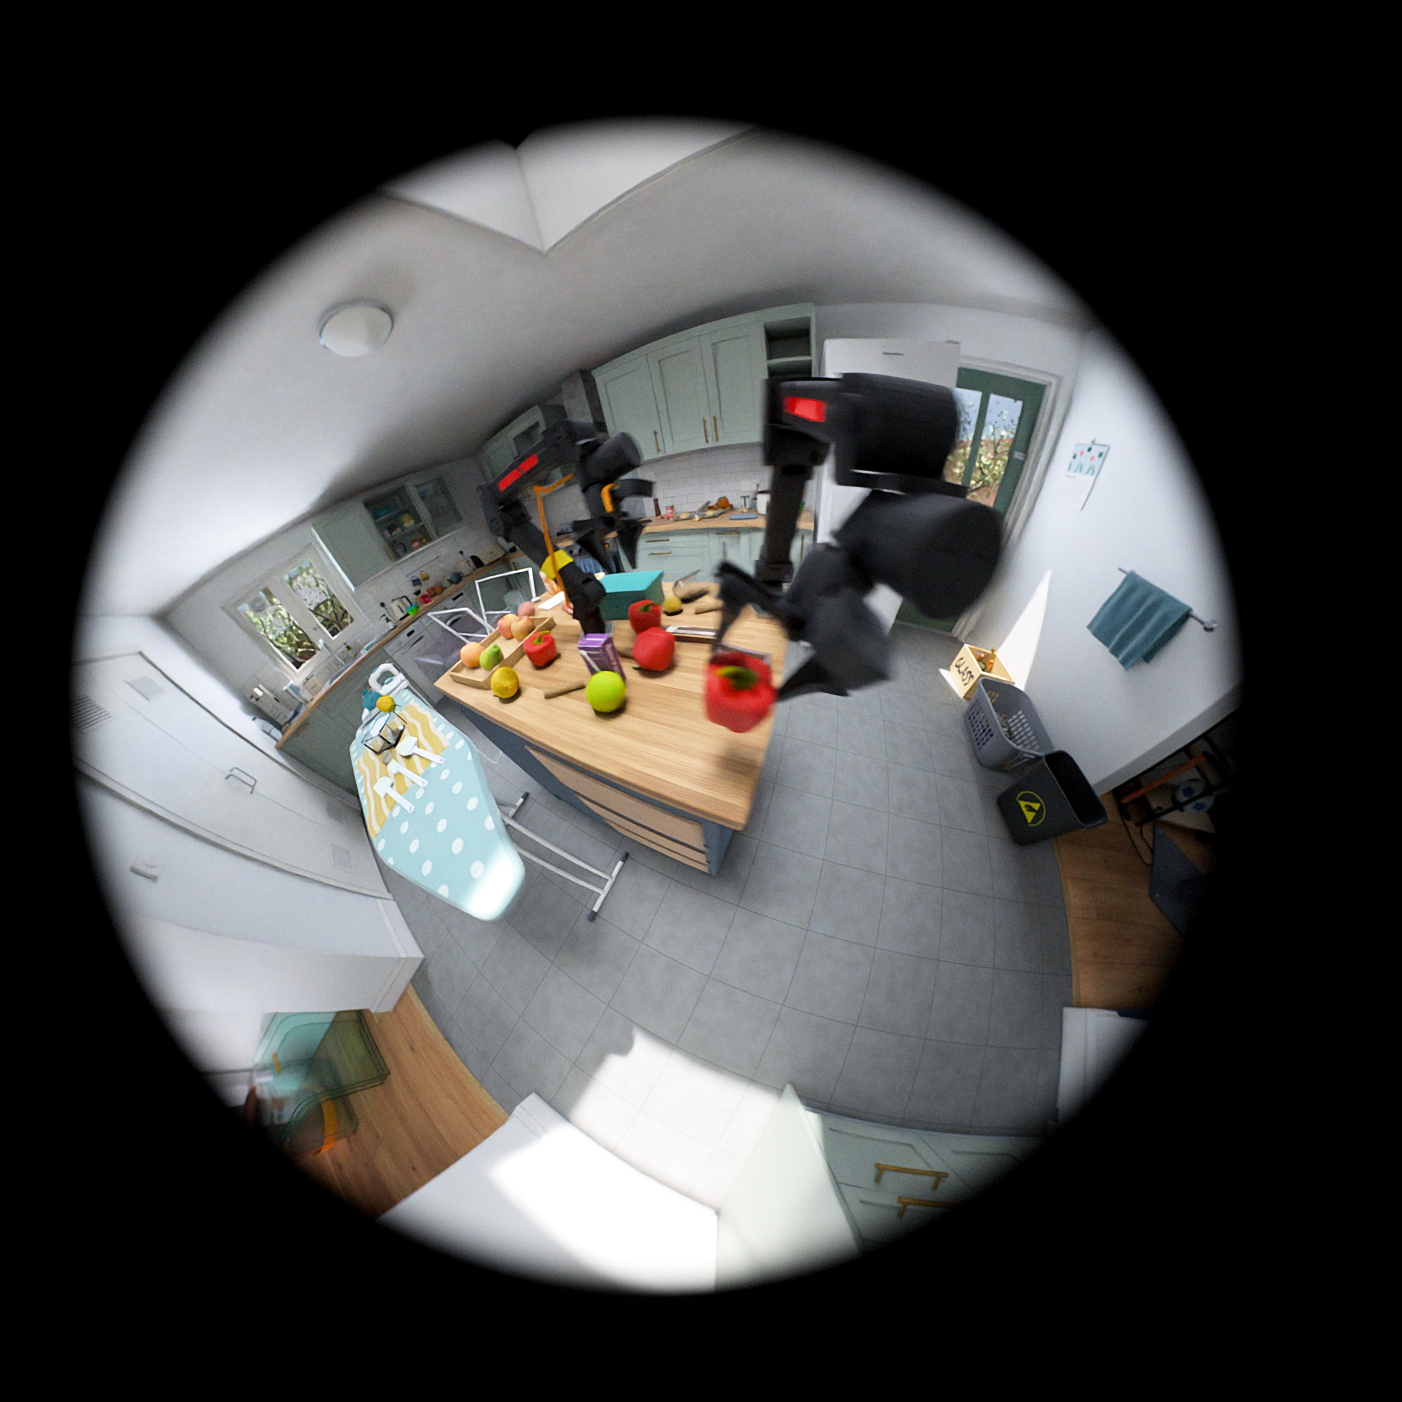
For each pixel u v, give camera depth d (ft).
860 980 1.770
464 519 7.228
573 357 3.144
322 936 1.411
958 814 2.590
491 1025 1.904
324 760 4.408
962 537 0.210
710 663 0.819
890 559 0.314
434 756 1.629
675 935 2.688
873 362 1.480
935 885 2.143
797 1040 1.515
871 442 0.271
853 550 0.434
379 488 4.798
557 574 1.615
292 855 1.904
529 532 1.501
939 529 0.218
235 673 2.565
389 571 6.131
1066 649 1.762
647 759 1.213
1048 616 2.106
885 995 1.542
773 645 1.606
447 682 2.240
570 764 1.490
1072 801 1.305
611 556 6.458
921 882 2.249
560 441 0.928
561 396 4.767
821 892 2.640
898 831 2.810
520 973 2.459
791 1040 1.533
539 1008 2.123
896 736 3.805
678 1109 1.169
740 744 1.167
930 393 0.172
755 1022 1.778
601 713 1.482
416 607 6.305
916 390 0.179
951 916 1.802
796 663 5.600
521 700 1.731
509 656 2.030
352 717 5.100
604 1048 1.759
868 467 0.329
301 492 2.346
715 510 5.714
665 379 3.372
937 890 2.091
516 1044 1.751
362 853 3.608
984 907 1.652
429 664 4.587
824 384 0.339
